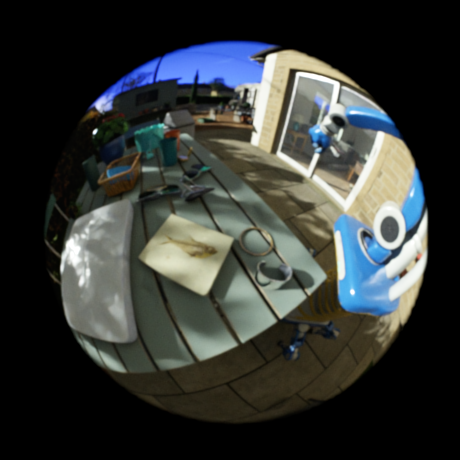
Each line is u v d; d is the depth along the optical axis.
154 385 0.362
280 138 2.284
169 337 0.171
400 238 0.160
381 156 0.793
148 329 0.169
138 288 0.211
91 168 0.288
